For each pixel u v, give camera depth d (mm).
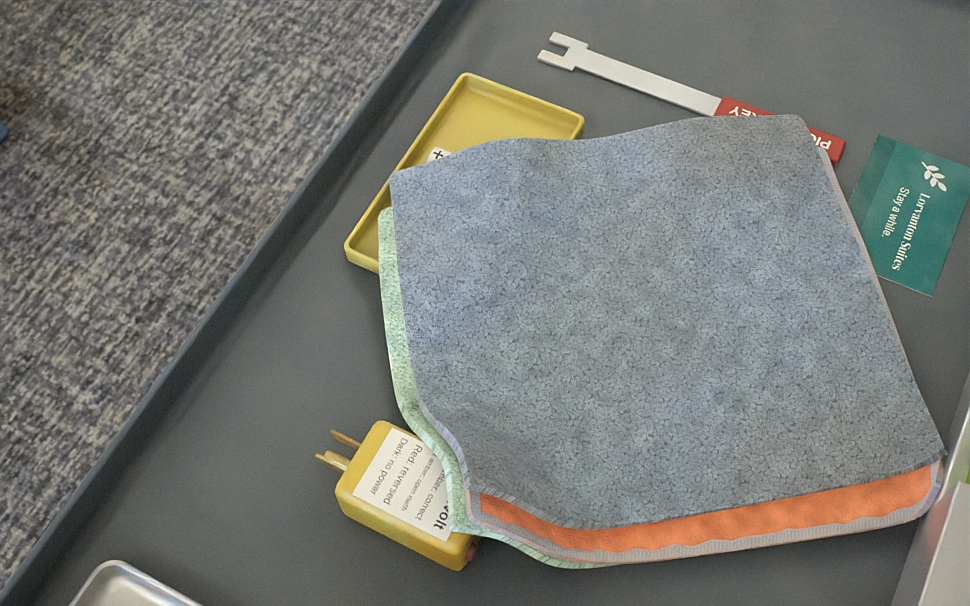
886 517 472
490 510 438
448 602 465
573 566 463
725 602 463
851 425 491
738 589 465
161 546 479
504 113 594
